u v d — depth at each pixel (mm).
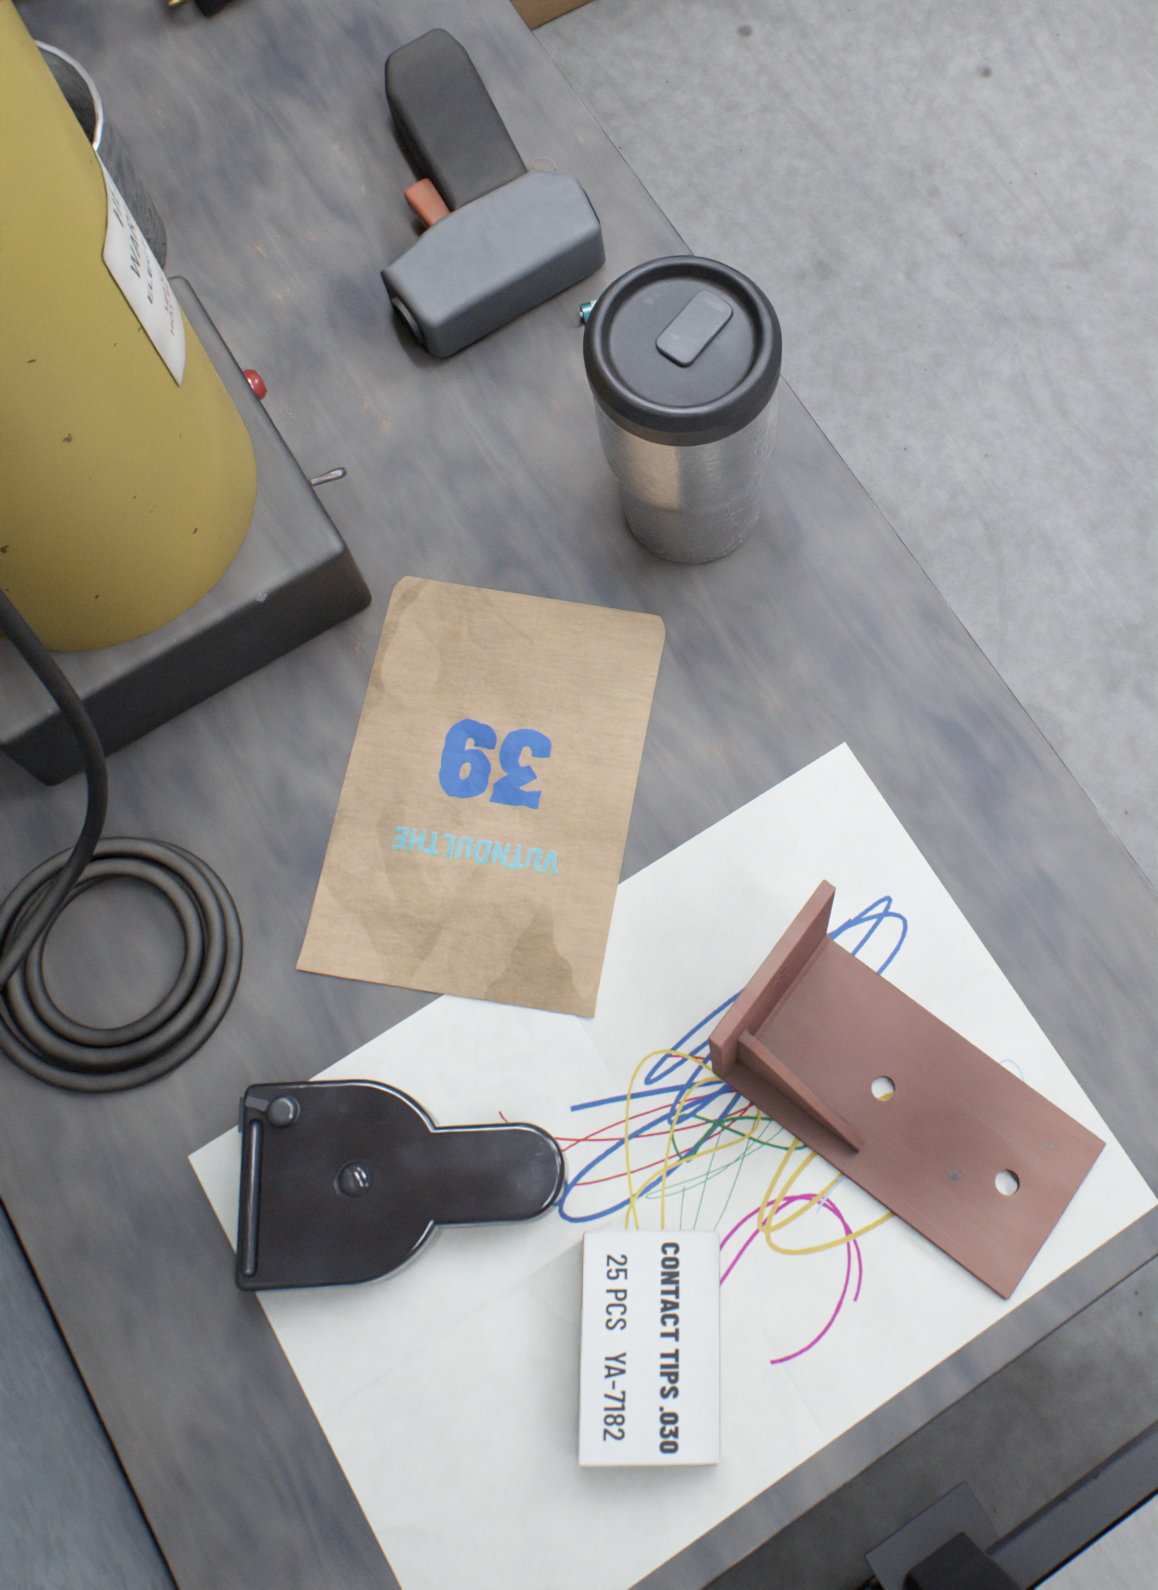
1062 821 882
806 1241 809
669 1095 832
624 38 2153
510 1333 794
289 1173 790
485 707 902
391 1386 786
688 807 884
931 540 1907
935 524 1914
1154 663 1855
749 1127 827
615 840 876
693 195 2069
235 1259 806
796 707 904
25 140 590
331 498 947
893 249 2042
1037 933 861
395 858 873
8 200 588
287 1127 797
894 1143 818
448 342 961
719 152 2091
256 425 880
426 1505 768
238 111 1039
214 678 886
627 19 2163
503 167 982
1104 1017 846
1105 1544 764
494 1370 788
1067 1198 809
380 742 895
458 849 875
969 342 1997
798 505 946
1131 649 1861
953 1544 1378
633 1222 811
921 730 899
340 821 879
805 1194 816
